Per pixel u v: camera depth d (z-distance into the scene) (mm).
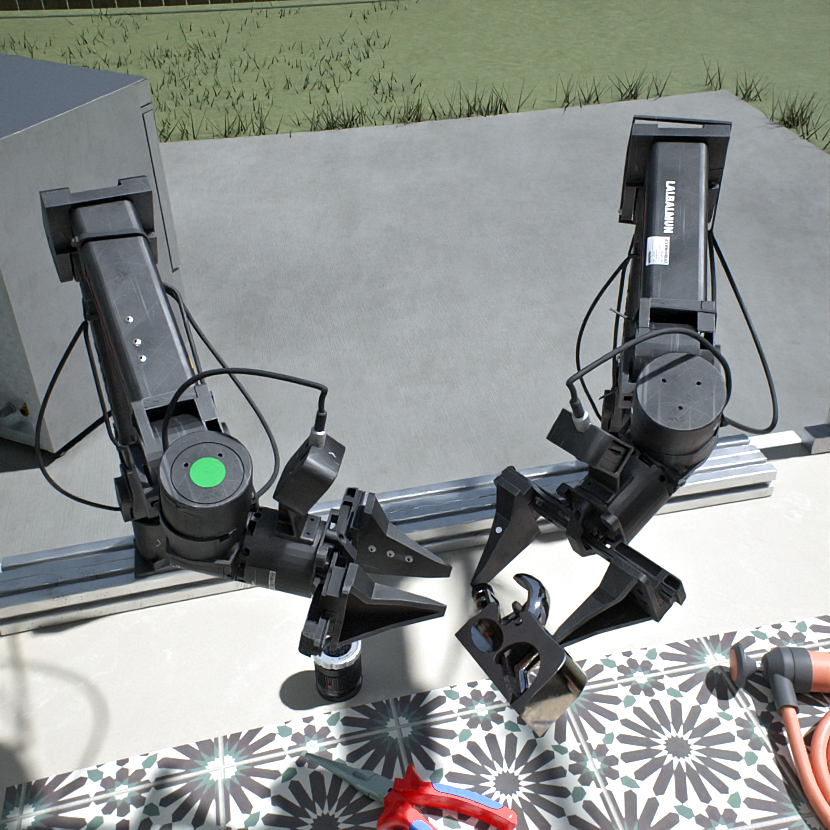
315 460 674
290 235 3794
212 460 679
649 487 740
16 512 2477
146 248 827
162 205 2789
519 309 3282
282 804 907
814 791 893
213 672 1033
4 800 923
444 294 3380
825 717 950
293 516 705
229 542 705
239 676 1028
